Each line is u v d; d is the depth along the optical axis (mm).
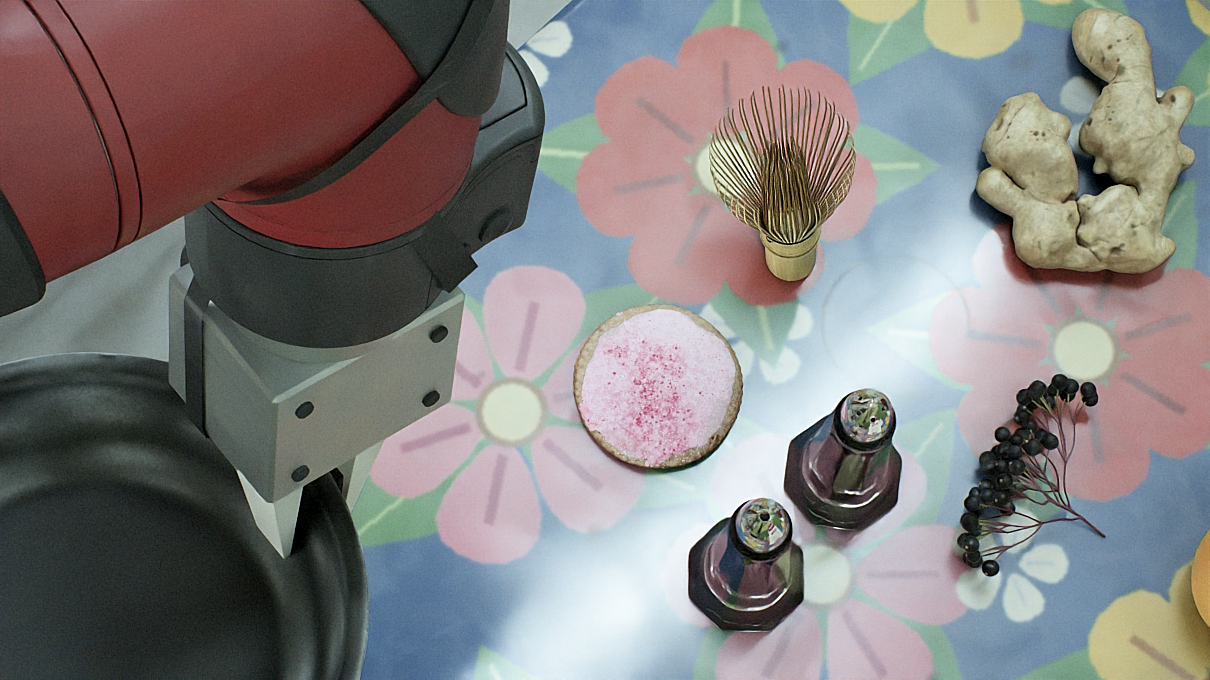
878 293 1278
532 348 1270
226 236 855
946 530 1253
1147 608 1246
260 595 1036
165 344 2043
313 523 1026
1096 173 1276
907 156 1294
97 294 2051
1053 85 1303
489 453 1258
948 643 1241
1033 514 1255
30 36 723
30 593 1040
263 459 932
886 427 1151
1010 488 1225
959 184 1291
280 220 834
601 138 1294
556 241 1282
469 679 1234
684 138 1295
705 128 1296
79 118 726
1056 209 1260
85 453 1060
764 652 1239
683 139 1295
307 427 926
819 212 1170
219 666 1024
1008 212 1272
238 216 843
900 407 1266
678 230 1284
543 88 1300
